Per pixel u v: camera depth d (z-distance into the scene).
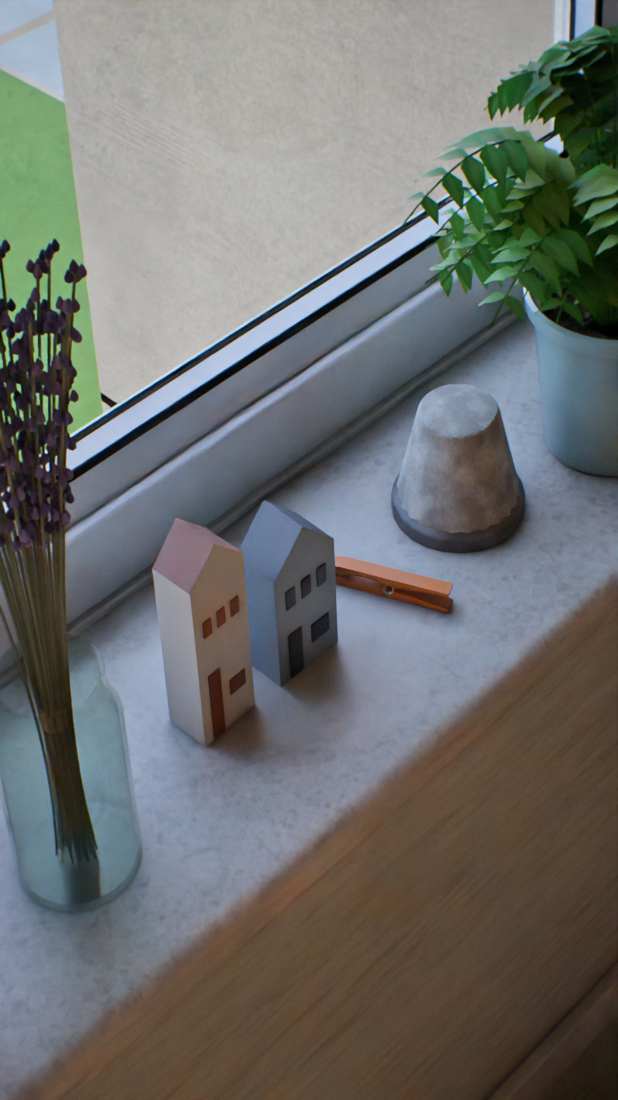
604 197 0.904
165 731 0.930
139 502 0.991
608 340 0.991
